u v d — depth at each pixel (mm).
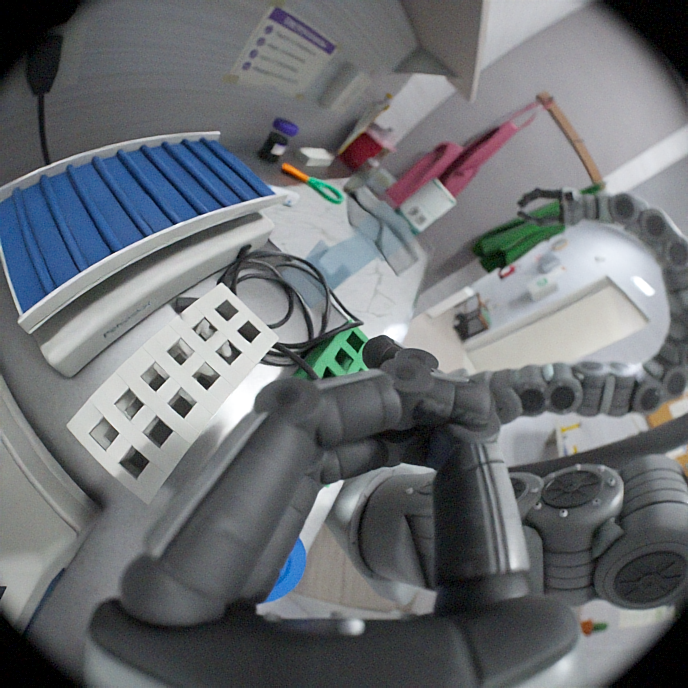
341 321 326
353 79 296
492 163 813
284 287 286
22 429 58
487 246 974
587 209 277
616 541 56
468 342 2898
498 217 971
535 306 2243
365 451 70
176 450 109
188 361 134
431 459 68
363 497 273
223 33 103
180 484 141
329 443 56
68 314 92
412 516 212
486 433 57
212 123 243
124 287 125
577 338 2014
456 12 94
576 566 74
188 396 151
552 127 537
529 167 731
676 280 152
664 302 763
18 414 61
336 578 886
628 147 341
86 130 94
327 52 221
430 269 1341
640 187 714
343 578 905
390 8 144
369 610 862
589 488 106
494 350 2713
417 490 237
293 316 278
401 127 781
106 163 102
